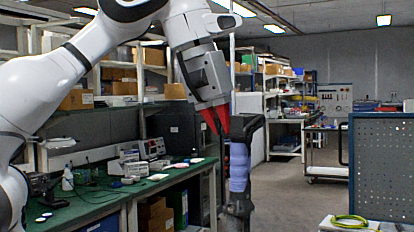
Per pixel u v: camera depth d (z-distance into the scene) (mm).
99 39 705
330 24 9997
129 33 679
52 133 2599
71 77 665
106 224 1987
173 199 3208
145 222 2806
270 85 8531
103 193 2144
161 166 2786
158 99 3816
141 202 2925
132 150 3008
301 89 11738
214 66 638
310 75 11219
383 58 10773
